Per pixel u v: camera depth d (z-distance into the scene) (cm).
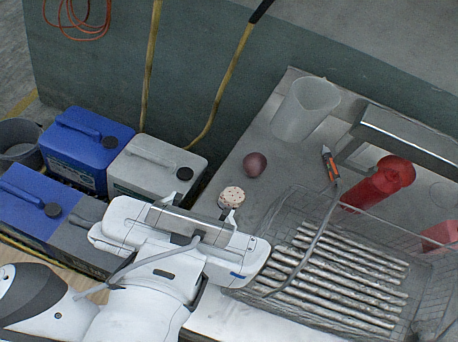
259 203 115.7
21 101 217.0
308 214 116.1
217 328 97.8
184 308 45.8
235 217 112.5
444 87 116.1
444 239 109.4
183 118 183.0
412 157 53.1
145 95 137.5
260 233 100.8
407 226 121.1
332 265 108.3
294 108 133.5
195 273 44.6
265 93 149.5
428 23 99.2
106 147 159.3
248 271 52.0
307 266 106.9
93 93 191.4
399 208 123.5
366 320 103.0
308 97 131.3
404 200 125.2
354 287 106.8
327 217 83.2
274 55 131.5
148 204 57.1
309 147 127.5
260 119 128.9
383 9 101.2
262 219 113.0
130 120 201.1
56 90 201.4
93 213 149.2
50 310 41.9
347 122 134.8
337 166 126.2
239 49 127.1
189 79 157.8
